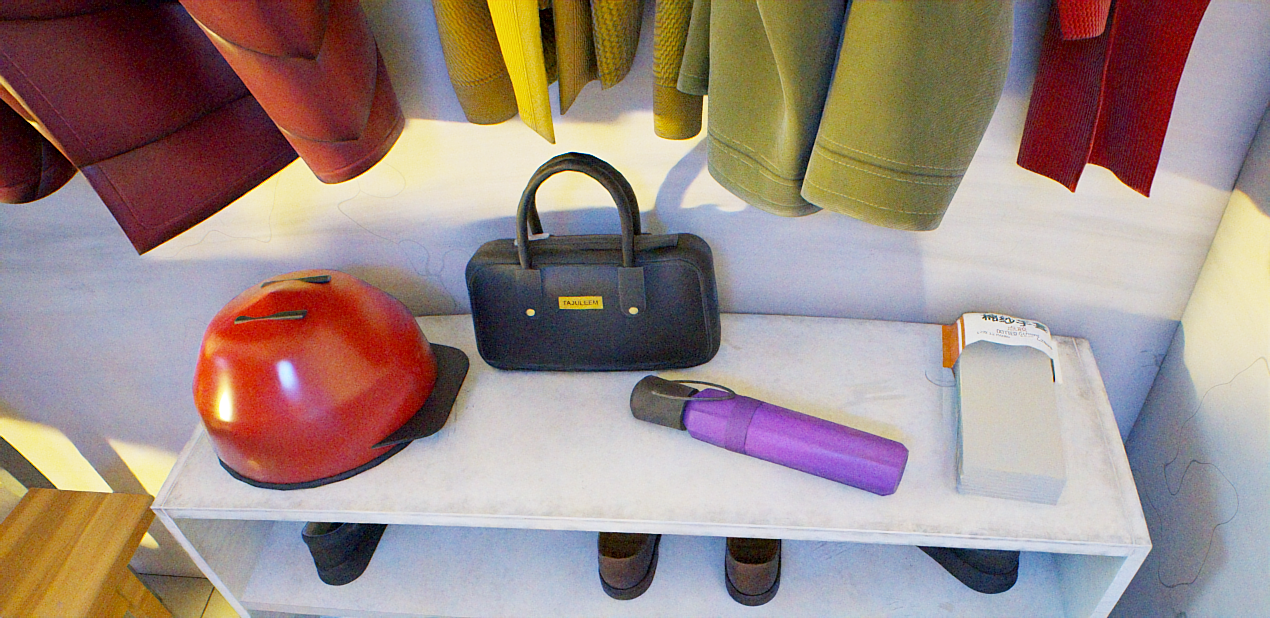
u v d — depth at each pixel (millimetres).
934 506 716
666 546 924
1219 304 731
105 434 1057
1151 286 795
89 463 1119
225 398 653
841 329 857
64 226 749
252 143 586
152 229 549
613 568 839
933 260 801
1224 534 736
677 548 923
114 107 485
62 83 463
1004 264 796
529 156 712
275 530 936
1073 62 536
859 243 790
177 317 867
